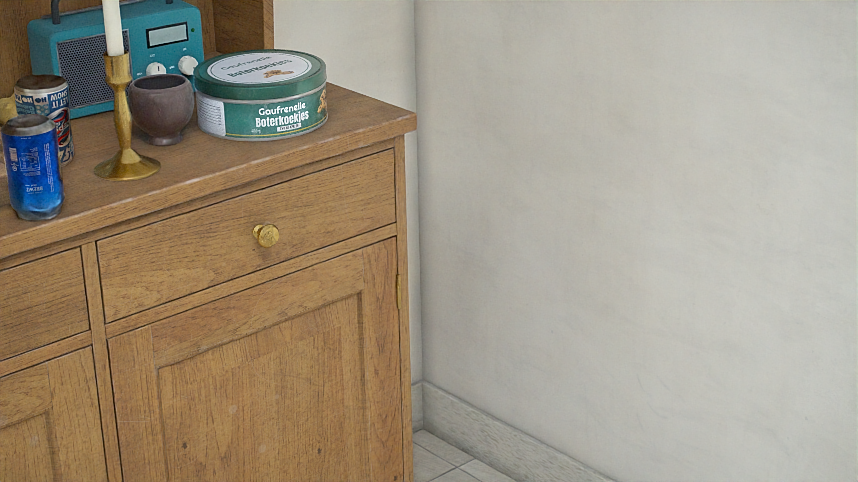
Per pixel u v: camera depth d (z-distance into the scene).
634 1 2.453
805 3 2.209
